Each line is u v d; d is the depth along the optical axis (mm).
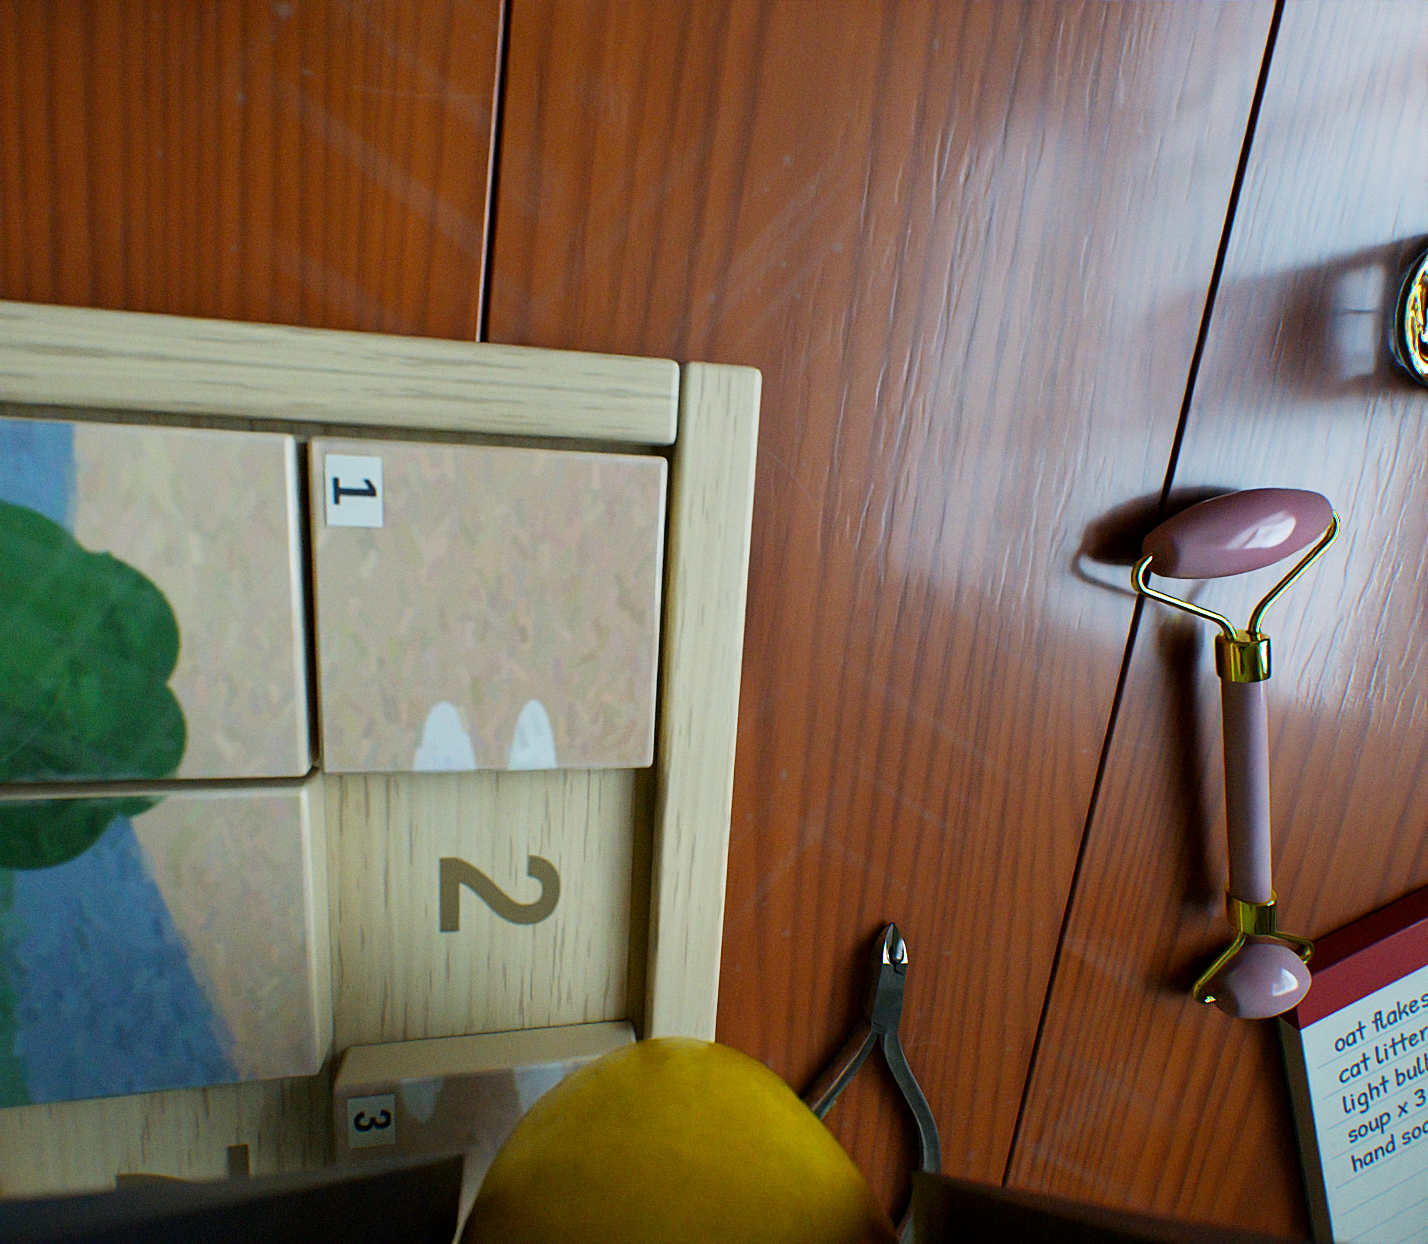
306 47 125
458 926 155
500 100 136
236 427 129
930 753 176
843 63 142
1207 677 187
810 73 141
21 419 114
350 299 133
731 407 138
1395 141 169
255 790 132
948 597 169
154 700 125
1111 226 159
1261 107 161
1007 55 148
